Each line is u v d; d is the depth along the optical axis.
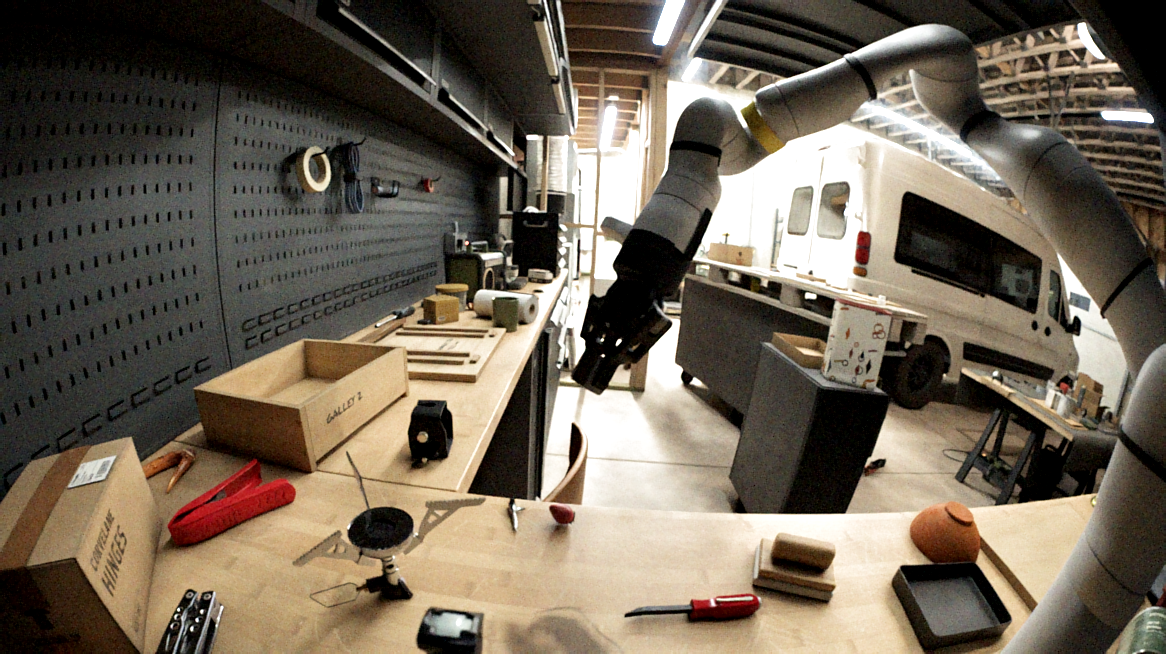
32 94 0.145
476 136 1.530
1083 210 0.097
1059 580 0.124
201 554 0.350
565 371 3.860
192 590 0.281
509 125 2.114
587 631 0.324
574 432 0.991
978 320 2.837
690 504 2.053
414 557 0.398
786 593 0.349
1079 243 0.113
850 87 0.276
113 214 0.368
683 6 1.536
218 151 0.546
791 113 0.330
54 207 0.259
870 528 0.427
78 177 0.283
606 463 2.415
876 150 2.606
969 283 2.740
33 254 0.245
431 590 0.360
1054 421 1.182
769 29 1.400
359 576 0.365
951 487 2.039
